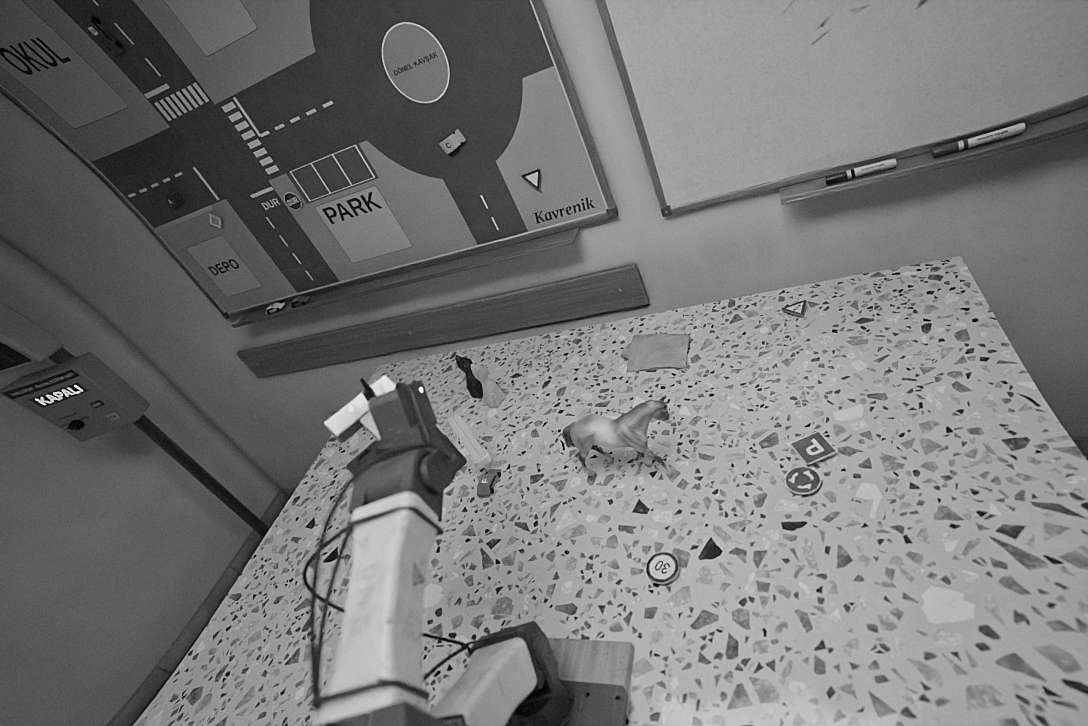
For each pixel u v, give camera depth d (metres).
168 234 1.712
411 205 1.446
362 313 1.770
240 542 2.467
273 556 1.195
